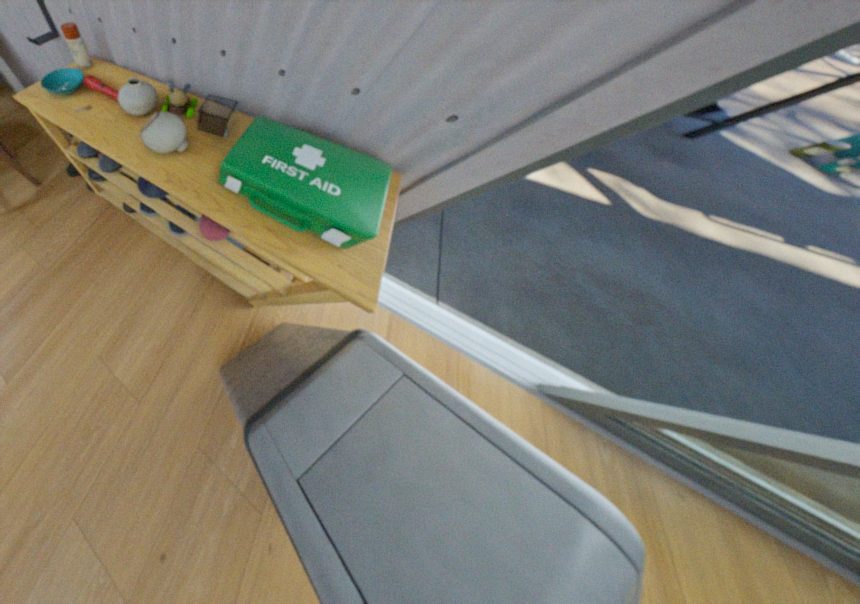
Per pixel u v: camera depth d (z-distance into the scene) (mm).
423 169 506
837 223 1177
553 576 251
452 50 364
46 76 787
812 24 209
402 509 316
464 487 315
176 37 657
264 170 453
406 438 369
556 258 1135
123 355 980
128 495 760
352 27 415
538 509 285
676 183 1349
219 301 1086
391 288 1084
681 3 236
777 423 793
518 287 1068
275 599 643
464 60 360
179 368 947
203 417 860
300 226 425
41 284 1165
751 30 225
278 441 416
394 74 417
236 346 982
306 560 311
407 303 1044
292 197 415
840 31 211
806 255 1096
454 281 1094
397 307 1038
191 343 995
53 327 1052
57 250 1267
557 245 1171
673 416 624
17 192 1512
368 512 323
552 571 253
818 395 828
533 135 366
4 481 789
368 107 481
